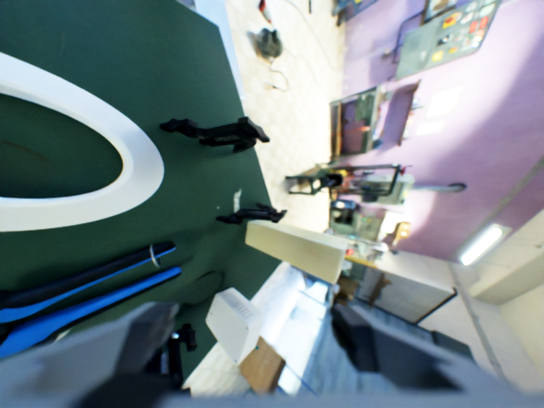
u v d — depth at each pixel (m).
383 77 2.337
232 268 0.308
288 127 1.697
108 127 0.125
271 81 1.329
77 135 0.123
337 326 0.061
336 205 3.889
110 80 0.131
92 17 0.118
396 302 2.427
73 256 0.133
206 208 0.233
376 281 2.395
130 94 0.143
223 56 0.209
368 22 2.101
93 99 0.124
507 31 1.611
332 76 2.489
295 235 0.237
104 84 0.129
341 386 1.974
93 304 0.138
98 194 0.127
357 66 2.429
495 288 2.395
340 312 0.061
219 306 0.266
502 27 1.613
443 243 3.336
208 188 0.229
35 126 0.107
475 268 3.210
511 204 2.371
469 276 3.111
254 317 0.237
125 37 0.133
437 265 3.477
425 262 3.607
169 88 0.166
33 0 0.099
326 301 2.577
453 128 2.241
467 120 2.122
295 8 1.403
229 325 0.238
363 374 2.044
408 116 2.324
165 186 0.181
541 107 1.756
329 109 2.675
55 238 0.124
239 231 0.304
